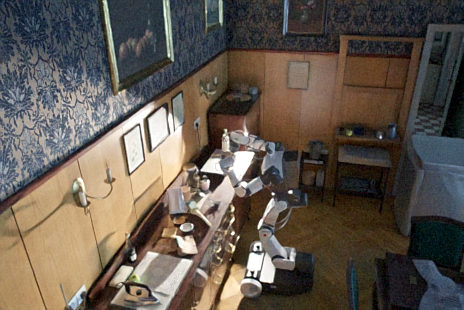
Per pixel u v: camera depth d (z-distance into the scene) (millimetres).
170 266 2572
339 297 3454
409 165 4047
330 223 4438
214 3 4056
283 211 4662
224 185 3534
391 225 4393
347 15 4155
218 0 4174
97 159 2270
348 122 4643
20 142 1709
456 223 2928
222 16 4299
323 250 4022
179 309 2386
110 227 2497
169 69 3153
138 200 2838
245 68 4713
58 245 2013
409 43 4117
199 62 3824
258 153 5106
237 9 4436
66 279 2110
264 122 4973
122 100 2501
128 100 2574
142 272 2524
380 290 2548
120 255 2576
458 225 2926
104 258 2468
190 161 3838
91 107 2186
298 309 3338
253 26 4475
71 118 2028
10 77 1617
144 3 2629
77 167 2095
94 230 2322
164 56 3026
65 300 2018
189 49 3529
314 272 3736
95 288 2334
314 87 4591
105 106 2320
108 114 2361
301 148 5000
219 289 3553
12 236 1702
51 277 1987
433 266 2600
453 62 7600
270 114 4900
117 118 2466
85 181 2179
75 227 2137
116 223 2566
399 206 4313
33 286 1865
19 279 1771
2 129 1607
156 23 2833
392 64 4241
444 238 2960
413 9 3964
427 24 3991
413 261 2646
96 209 2318
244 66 4705
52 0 1802
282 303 3399
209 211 3164
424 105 8069
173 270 2538
